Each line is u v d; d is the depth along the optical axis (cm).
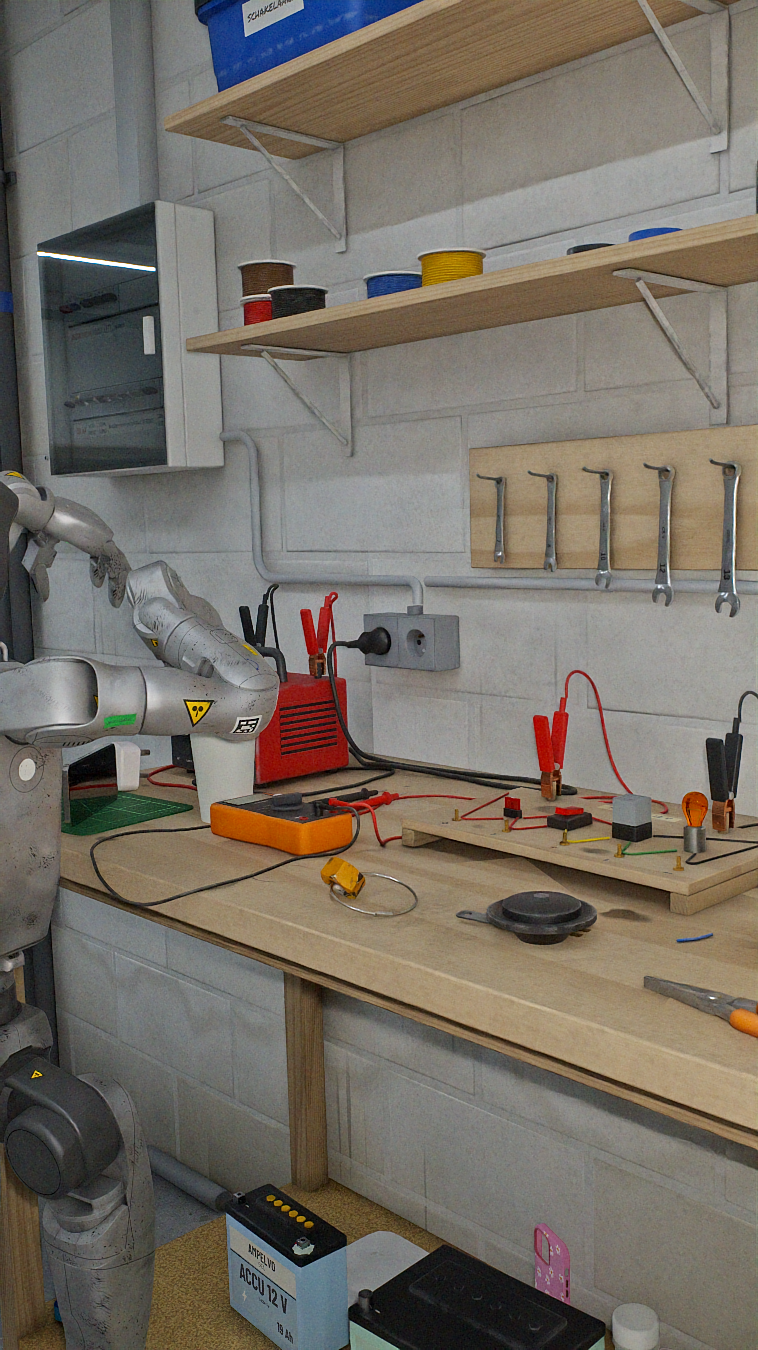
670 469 144.3
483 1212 185.2
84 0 228.4
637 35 145.2
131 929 249.9
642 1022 86.9
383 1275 182.2
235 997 226.3
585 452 153.9
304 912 113.8
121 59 214.6
